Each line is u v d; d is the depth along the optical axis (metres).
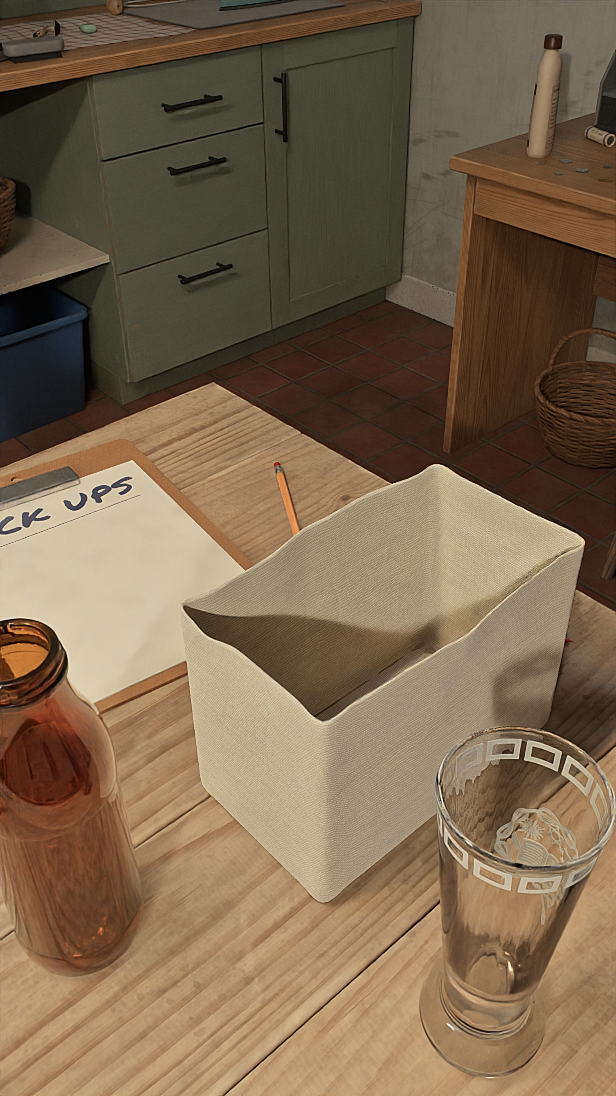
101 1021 0.485
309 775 0.472
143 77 2.256
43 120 2.411
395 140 2.885
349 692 0.662
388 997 0.493
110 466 0.889
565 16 2.403
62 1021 0.485
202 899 0.538
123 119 2.270
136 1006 0.491
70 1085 0.461
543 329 2.535
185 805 0.590
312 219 2.818
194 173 2.468
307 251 2.862
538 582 0.531
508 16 2.521
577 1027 0.479
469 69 2.678
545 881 0.352
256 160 2.579
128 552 0.784
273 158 2.613
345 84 2.673
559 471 2.437
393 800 0.524
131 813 0.585
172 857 0.560
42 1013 0.489
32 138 2.492
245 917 0.529
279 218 2.723
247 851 0.563
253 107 2.496
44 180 2.538
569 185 1.877
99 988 0.499
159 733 0.636
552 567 0.534
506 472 2.437
